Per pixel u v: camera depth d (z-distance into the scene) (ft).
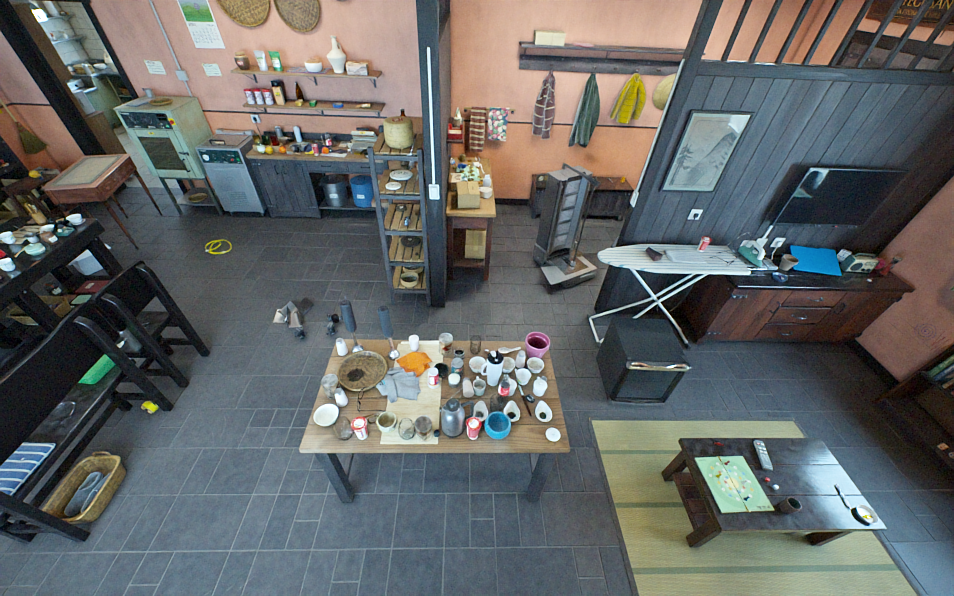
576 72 13.530
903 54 10.004
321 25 12.445
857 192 8.866
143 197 16.156
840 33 11.691
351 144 14.235
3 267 8.444
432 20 6.825
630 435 8.800
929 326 9.354
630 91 13.655
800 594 6.655
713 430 8.987
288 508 7.355
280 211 15.206
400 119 8.672
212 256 13.265
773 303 9.834
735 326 10.420
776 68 7.320
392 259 10.722
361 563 6.739
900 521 7.647
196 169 13.820
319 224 15.130
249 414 8.809
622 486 7.921
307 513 7.303
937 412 9.109
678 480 7.604
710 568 6.891
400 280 11.682
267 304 11.577
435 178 8.885
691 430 8.963
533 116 14.309
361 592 6.430
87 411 7.114
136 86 13.550
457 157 14.148
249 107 13.218
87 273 12.202
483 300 12.131
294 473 7.854
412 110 14.287
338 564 6.712
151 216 15.052
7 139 13.724
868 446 8.869
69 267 12.508
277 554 6.785
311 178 14.408
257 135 13.616
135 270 7.966
